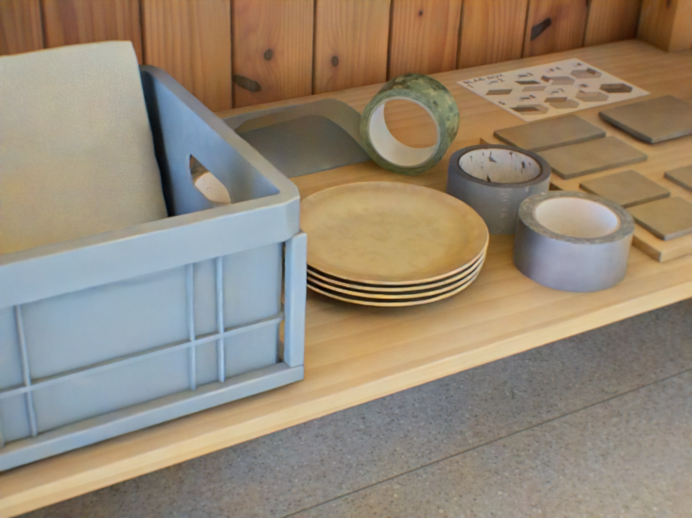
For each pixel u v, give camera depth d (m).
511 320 0.976
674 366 1.450
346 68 1.446
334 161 1.242
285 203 0.782
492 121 1.361
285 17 1.365
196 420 0.838
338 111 1.237
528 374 1.421
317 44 1.407
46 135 0.938
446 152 1.277
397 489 1.224
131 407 0.810
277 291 0.833
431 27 1.484
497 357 0.953
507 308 0.993
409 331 0.954
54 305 0.739
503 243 1.096
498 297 1.008
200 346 0.819
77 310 0.750
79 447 0.806
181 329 0.803
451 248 1.019
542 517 1.195
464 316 0.979
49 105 0.937
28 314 0.733
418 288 0.949
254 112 1.353
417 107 1.390
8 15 1.193
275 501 1.200
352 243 1.028
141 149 0.978
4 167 0.924
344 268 0.982
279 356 0.874
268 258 0.813
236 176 0.864
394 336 0.947
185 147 0.949
